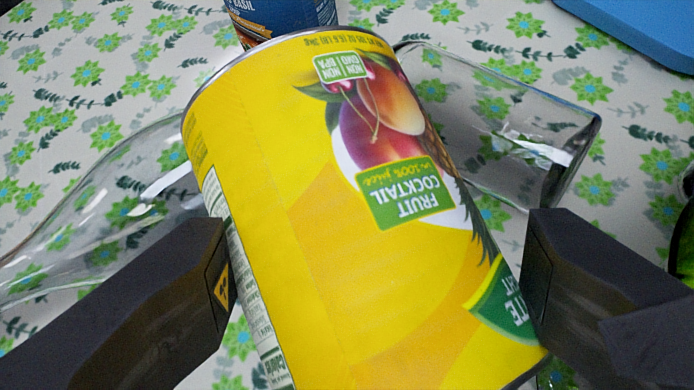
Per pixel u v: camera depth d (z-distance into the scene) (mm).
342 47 128
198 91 131
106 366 84
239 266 124
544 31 394
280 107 120
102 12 467
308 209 112
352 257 107
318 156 115
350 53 129
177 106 399
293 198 114
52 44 453
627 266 94
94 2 475
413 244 109
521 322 113
